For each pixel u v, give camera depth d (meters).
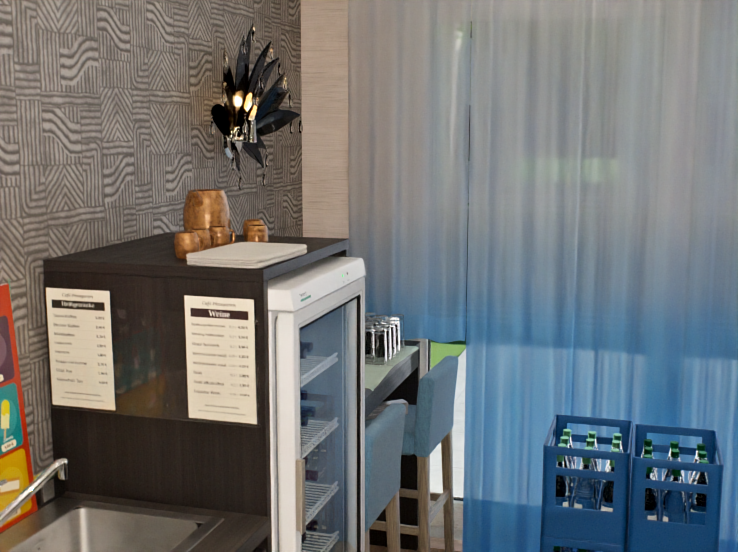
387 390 3.608
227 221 2.641
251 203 3.634
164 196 2.992
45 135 2.399
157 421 2.362
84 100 2.554
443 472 4.027
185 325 2.301
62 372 2.412
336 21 3.993
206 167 3.260
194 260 2.285
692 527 3.304
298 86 4.045
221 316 2.260
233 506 2.336
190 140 3.140
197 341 2.289
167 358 2.328
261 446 2.291
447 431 3.915
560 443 3.828
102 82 2.632
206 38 3.216
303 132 4.105
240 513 2.321
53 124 2.429
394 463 3.230
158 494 2.392
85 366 2.390
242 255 2.286
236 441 2.308
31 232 2.363
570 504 3.466
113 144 2.700
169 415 2.350
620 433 3.754
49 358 2.425
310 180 4.128
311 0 4.010
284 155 3.930
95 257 2.428
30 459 2.321
